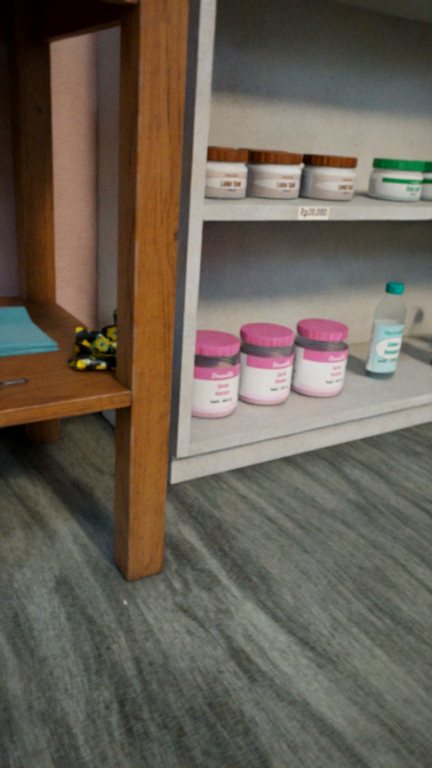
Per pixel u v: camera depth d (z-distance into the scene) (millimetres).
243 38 962
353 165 891
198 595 663
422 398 1064
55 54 845
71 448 946
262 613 645
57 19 682
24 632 598
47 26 711
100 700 533
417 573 723
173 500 831
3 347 664
